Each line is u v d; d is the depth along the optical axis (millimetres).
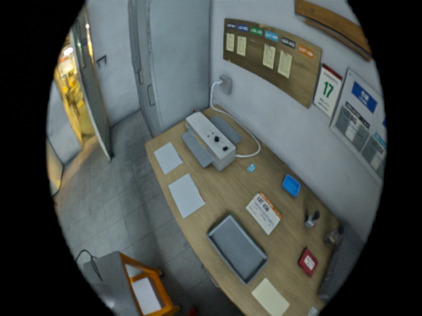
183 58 800
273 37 501
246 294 315
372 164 238
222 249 436
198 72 931
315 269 315
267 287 322
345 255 289
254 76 709
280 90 606
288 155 691
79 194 1103
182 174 653
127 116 2296
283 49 489
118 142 1850
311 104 485
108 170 1484
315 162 545
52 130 947
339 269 261
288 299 267
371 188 251
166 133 834
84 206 1027
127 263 430
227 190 607
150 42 603
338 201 440
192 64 867
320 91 413
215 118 884
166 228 1150
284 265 369
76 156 1533
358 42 182
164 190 589
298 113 562
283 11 407
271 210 536
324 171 504
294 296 268
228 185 624
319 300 214
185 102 979
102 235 901
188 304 689
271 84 638
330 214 466
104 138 1512
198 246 444
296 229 462
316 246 384
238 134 795
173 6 568
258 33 555
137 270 802
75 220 844
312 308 203
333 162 447
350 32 194
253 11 527
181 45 744
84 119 2347
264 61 596
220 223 488
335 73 322
